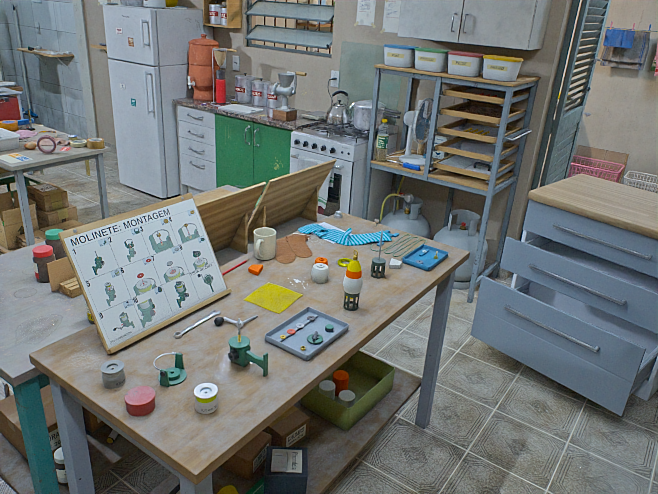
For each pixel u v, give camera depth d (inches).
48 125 267.13
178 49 176.58
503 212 146.64
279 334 60.54
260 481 73.44
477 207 150.52
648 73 222.82
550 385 110.05
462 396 105.36
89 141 130.72
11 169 116.57
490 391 107.23
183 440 45.81
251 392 51.77
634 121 230.77
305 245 82.44
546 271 106.17
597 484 87.66
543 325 101.74
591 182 120.87
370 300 68.84
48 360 54.32
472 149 146.40
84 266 55.30
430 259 80.47
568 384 102.28
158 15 167.14
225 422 47.99
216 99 174.31
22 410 59.25
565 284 105.09
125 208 182.73
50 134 141.59
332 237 85.54
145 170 189.22
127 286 58.37
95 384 51.50
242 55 182.82
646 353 109.57
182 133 182.78
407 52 129.42
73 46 236.01
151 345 57.58
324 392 86.15
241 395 51.31
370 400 86.36
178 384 52.20
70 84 245.86
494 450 93.06
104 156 235.41
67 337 57.99
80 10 223.38
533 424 99.44
